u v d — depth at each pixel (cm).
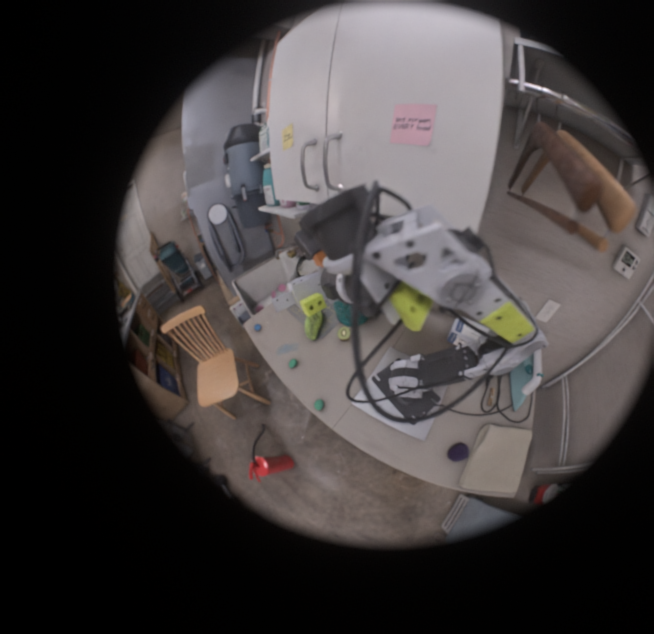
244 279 94.8
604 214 5.1
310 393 40.6
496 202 43.7
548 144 9.4
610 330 29.2
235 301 123.6
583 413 22.9
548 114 18.1
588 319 36.8
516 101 12.9
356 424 34.9
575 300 39.1
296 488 36.6
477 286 11.7
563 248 36.3
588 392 27.4
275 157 40.1
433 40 8.1
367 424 35.3
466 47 7.4
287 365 46.9
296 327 61.1
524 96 16.4
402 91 16.7
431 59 11.1
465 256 10.8
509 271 52.0
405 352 57.2
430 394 42.5
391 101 18.6
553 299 45.2
